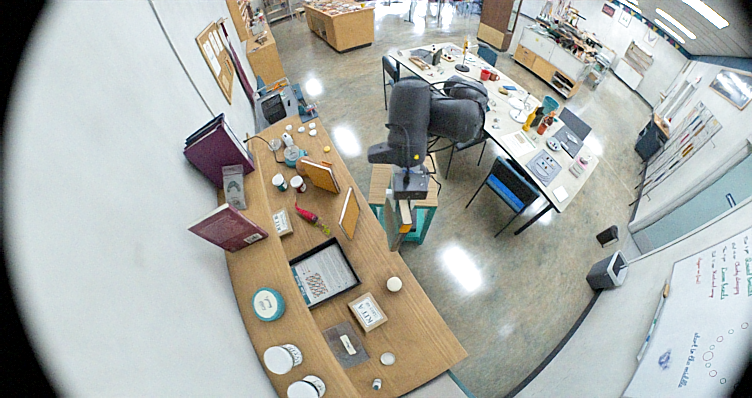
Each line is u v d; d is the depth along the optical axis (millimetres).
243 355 336
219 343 290
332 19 3070
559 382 834
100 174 136
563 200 1263
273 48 2529
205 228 391
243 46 2324
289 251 982
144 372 84
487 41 4144
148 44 277
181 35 503
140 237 213
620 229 1825
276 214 1041
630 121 3189
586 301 1461
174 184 390
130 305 129
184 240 359
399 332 800
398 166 483
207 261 421
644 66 3507
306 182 1185
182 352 181
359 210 1098
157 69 345
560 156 1472
